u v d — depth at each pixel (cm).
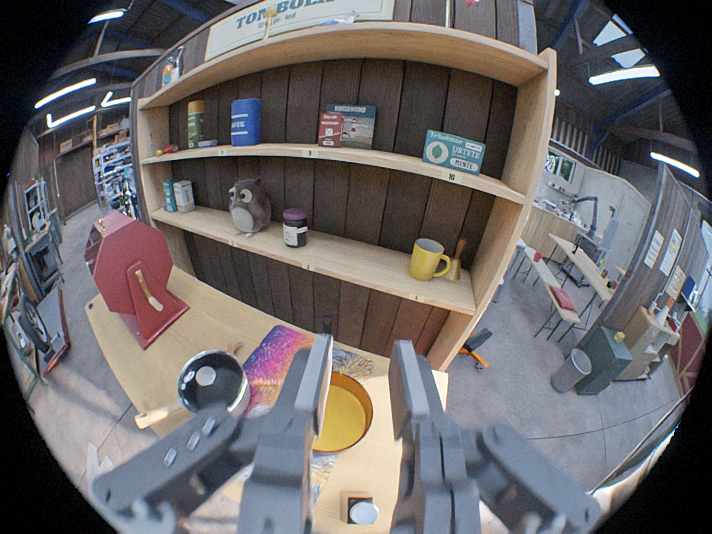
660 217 43.7
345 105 50.2
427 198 60.3
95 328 43.1
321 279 88.5
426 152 42.3
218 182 81.6
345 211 70.5
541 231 319.0
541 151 28.2
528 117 31.3
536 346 158.6
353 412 47.6
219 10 200.1
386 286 55.1
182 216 80.9
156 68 55.7
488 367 143.0
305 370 6.7
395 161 39.7
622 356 73.3
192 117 54.7
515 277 263.2
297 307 102.9
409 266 60.5
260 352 59.3
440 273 55.7
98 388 63.3
